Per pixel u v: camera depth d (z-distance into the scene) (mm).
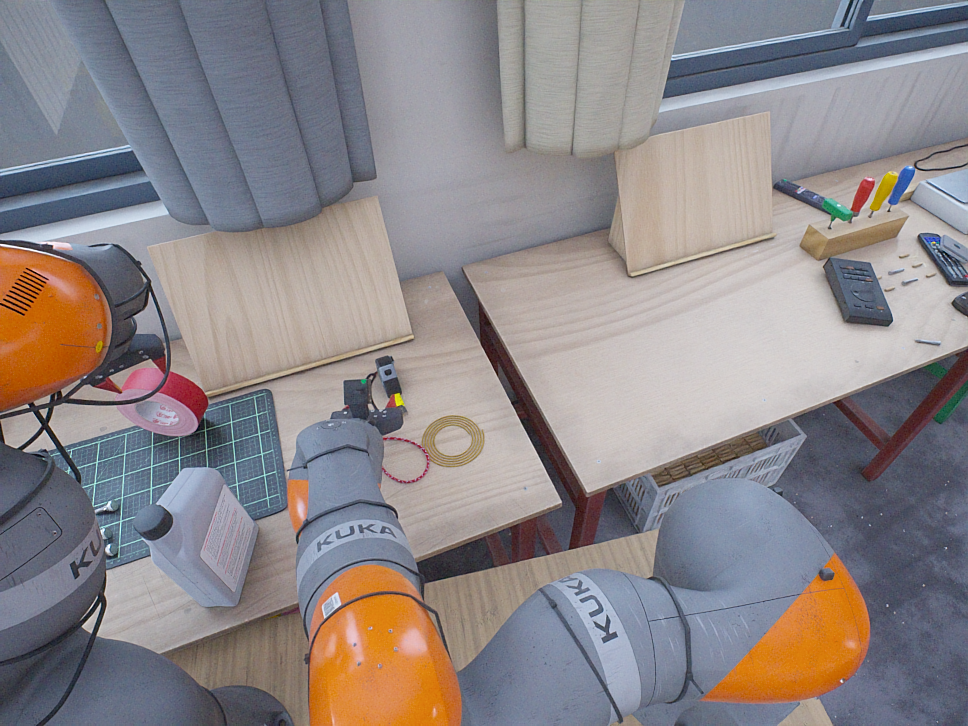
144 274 753
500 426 1128
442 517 998
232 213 977
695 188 1422
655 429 1118
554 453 1280
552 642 511
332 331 1234
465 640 935
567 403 1165
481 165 1314
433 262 1457
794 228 1566
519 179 1380
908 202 1648
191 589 837
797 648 533
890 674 1521
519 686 510
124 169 1136
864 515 1836
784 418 1138
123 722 503
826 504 1865
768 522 599
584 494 1143
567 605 535
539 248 1518
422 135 1210
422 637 470
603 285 1412
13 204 1075
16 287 371
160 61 791
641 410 1150
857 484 1913
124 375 1232
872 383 1192
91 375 432
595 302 1371
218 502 844
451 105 1189
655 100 1201
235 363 1187
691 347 1266
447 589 992
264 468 1066
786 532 591
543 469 1061
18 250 392
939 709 1462
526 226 1490
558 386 1195
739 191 1467
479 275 1445
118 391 965
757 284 1408
